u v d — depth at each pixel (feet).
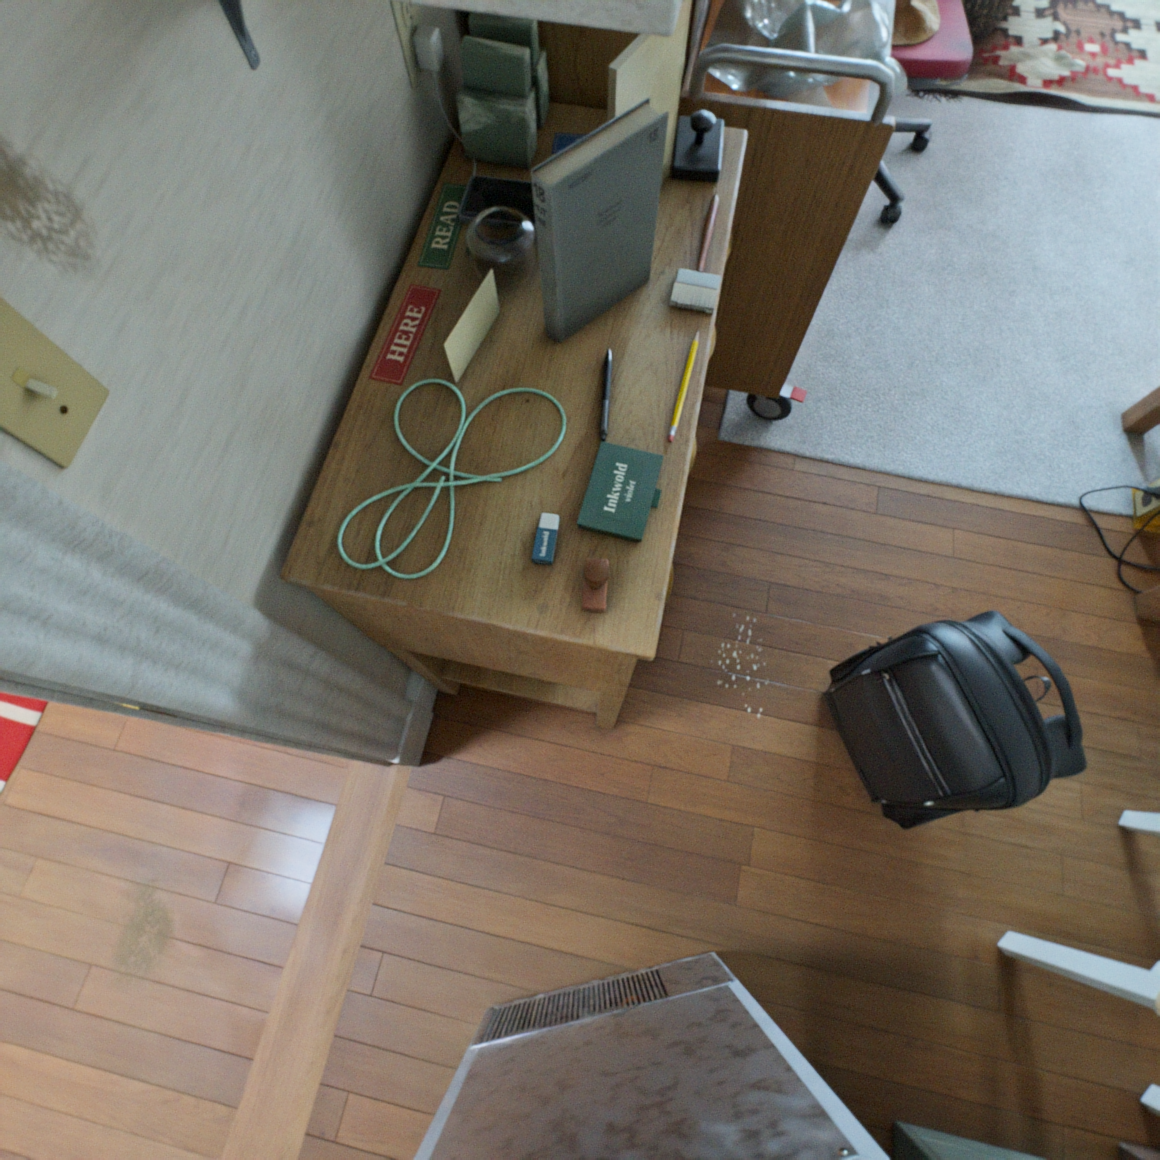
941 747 3.632
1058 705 5.002
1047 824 4.706
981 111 7.271
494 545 2.472
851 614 5.275
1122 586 5.331
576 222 2.286
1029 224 6.683
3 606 1.412
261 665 2.502
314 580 2.431
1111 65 7.497
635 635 2.345
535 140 3.145
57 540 1.513
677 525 2.500
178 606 1.970
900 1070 4.200
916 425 5.862
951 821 4.722
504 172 3.151
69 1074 4.243
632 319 2.834
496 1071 3.157
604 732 4.975
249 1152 4.079
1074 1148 4.047
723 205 3.062
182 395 1.883
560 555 2.455
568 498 2.537
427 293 2.892
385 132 2.723
